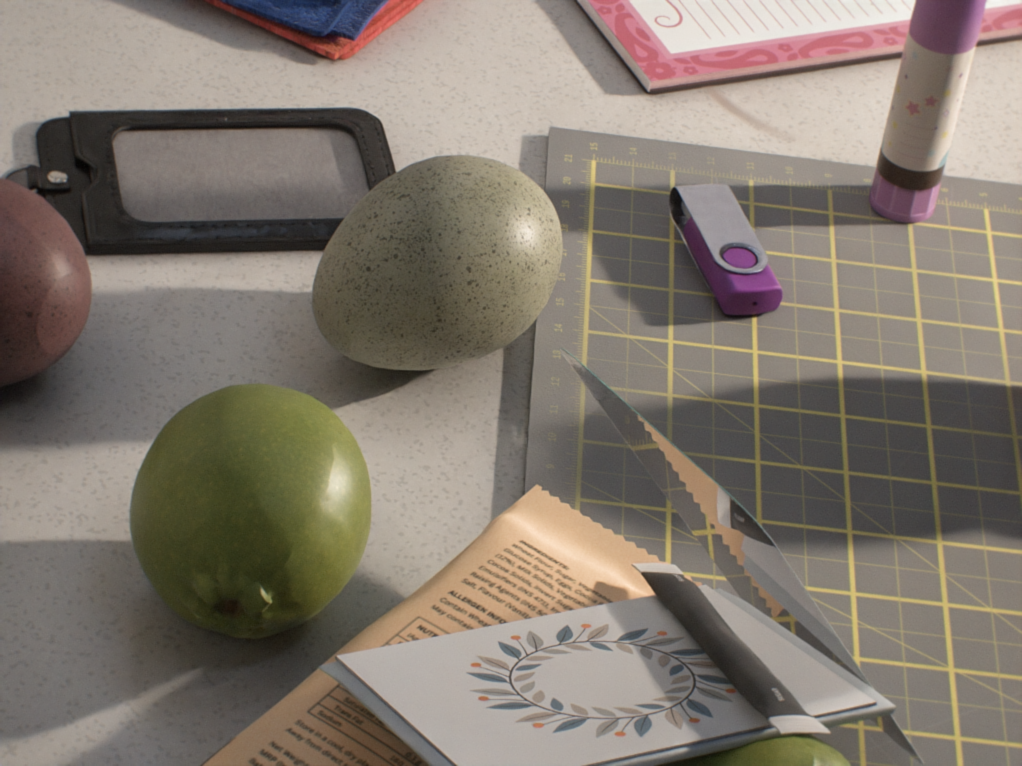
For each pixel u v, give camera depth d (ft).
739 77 3.344
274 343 2.901
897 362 2.973
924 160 3.106
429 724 2.293
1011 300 3.074
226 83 3.233
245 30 3.316
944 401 2.933
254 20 3.312
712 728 2.294
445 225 2.777
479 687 2.357
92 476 2.724
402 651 2.419
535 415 2.845
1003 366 2.988
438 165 2.828
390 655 2.412
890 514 2.794
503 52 3.343
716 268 3.002
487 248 2.782
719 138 3.261
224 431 2.505
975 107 3.368
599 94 3.300
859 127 3.310
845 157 3.261
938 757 2.557
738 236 3.037
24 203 2.716
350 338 2.792
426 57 3.317
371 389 2.865
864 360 2.969
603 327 2.961
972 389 2.953
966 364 2.983
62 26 3.281
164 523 2.487
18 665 2.531
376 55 3.308
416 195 2.796
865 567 2.733
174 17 3.320
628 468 2.801
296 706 2.419
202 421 2.523
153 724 2.497
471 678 2.373
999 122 3.350
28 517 2.673
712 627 2.421
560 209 3.105
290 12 3.293
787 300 3.030
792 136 3.281
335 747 2.385
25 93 3.175
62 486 2.709
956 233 3.155
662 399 2.885
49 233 2.708
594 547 2.641
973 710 2.606
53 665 2.536
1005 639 2.680
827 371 2.948
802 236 3.118
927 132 3.084
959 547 2.769
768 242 3.103
